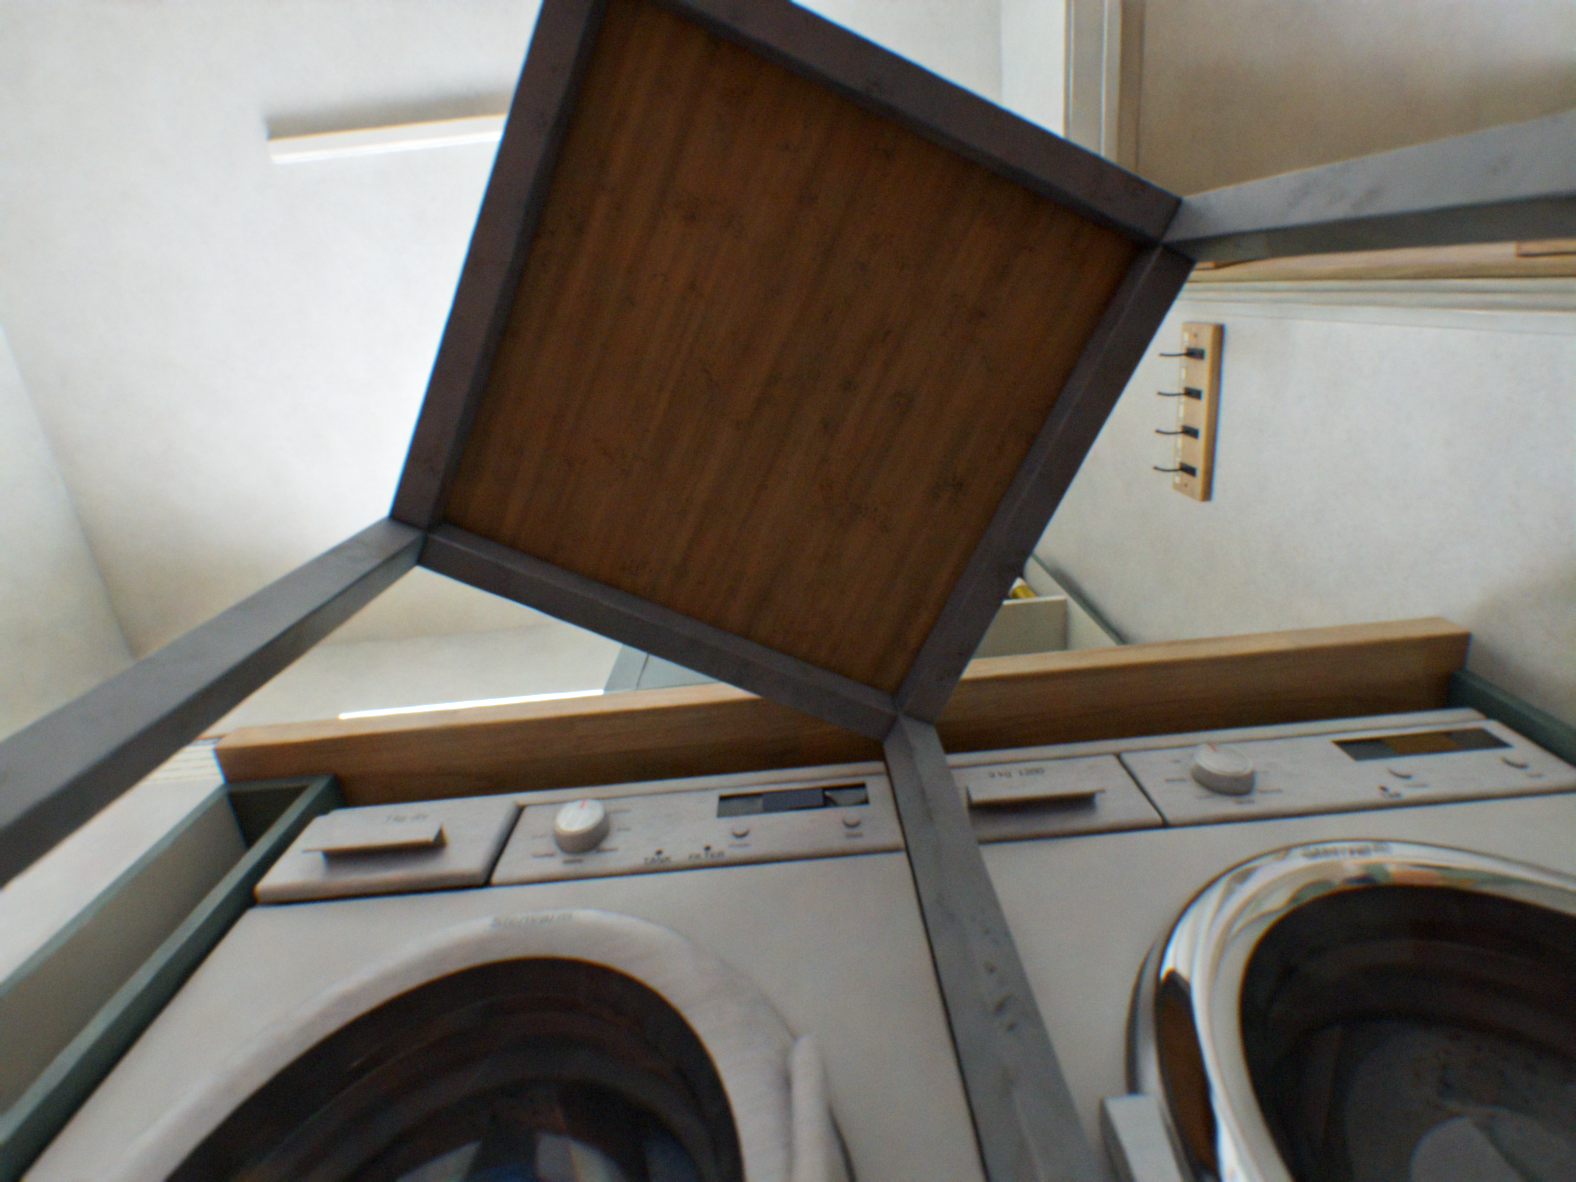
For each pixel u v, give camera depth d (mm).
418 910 617
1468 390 747
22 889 686
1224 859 585
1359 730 719
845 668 710
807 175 583
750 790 717
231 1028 528
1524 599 710
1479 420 738
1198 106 2068
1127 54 1586
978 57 2028
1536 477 687
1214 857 588
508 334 617
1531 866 499
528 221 569
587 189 585
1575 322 641
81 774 314
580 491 657
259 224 2136
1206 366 1168
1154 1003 442
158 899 678
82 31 1992
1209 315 1179
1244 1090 388
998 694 762
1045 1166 332
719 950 550
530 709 783
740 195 587
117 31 1992
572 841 655
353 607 535
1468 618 772
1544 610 692
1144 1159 373
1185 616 1343
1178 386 1256
